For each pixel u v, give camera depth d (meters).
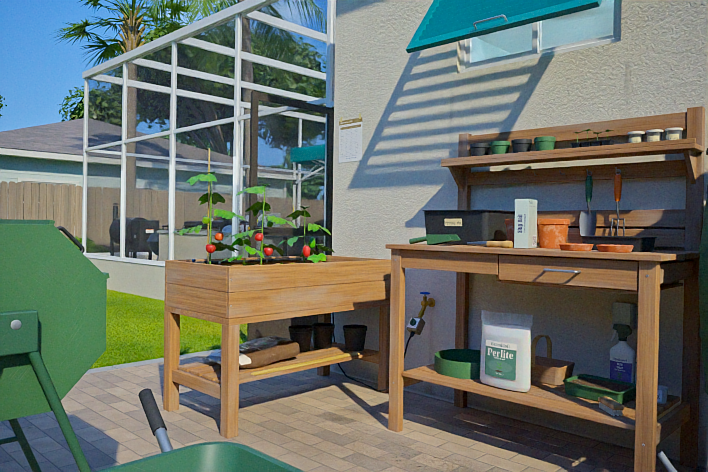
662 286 2.280
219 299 2.750
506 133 3.050
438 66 3.407
